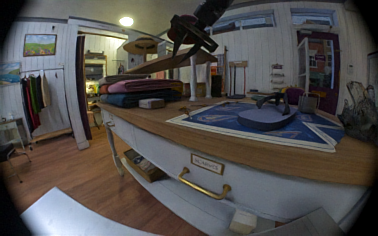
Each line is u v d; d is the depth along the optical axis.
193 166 0.216
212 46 0.267
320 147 0.075
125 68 2.227
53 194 0.079
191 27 0.248
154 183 0.671
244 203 0.157
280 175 0.115
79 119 1.205
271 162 0.097
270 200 0.126
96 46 1.986
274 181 0.121
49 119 1.328
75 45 0.960
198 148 0.156
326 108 1.109
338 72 0.850
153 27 2.607
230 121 0.193
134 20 2.095
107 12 1.512
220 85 0.695
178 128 0.173
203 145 0.150
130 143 0.418
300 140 0.099
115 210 0.533
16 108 0.674
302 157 0.075
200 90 0.765
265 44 1.582
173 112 0.276
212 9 0.202
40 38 0.827
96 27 1.126
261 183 0.135
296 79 1.382
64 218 0.057
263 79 1.773
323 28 0.808
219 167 0.176
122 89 0.332
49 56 1.126
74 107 1.127
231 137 0.130
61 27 1.135
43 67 1.072
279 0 1.108
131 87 0.343
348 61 0.669
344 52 0.676
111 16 1.690
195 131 0.154
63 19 1.077
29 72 0.829
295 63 1.329
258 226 0.326
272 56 1.567
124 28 1.516
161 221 0.520
